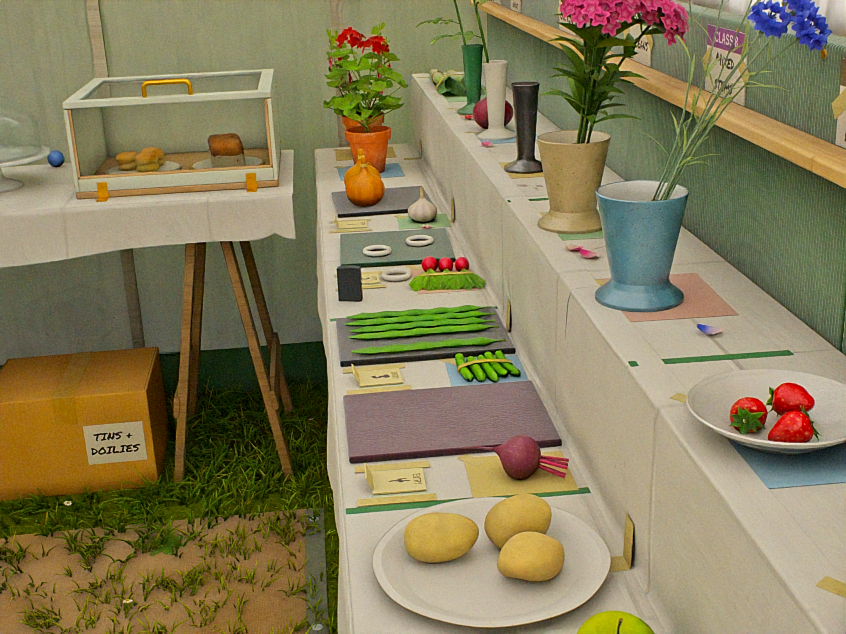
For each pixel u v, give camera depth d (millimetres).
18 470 2703
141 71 2920
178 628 2202
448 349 1520
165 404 3000
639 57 1563
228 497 2698
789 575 679
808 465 809
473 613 957
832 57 992
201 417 3142
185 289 2564
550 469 1176
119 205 2433
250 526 2561
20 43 2867
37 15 2851
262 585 2331
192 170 2500
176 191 2509
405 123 3037
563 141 1456
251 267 2936
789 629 669
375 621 955
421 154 2767
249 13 2900
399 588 981
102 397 2667
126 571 2403
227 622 2214
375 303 1741
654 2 1254
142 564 2426
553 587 990
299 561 2414
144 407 2689
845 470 799
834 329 1027
